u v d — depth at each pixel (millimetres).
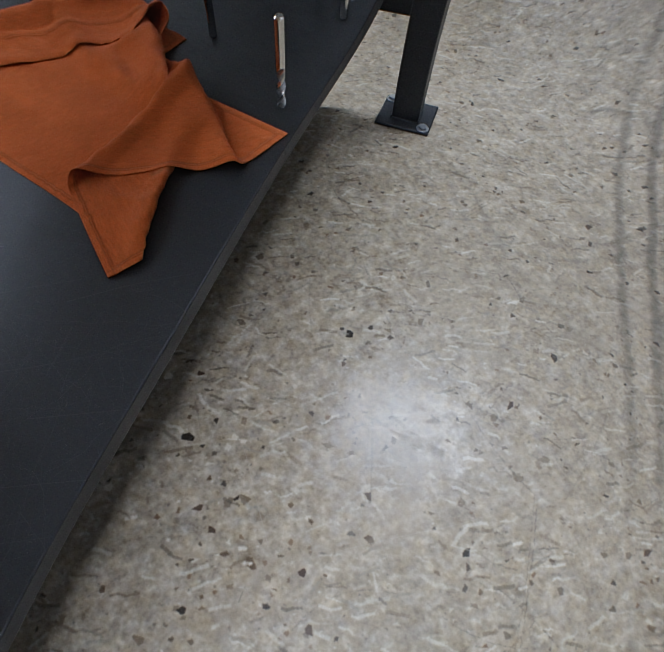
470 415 572
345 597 485
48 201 424
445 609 480
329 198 726
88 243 400
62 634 469
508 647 464
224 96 491
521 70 887
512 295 648
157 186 413
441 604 482
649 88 844
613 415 572
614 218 718
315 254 679
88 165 425
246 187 428
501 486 534
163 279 383
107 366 349
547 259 677
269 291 651
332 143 783
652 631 467
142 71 491
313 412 573
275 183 740
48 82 503
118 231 400
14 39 524
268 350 611
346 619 477
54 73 510
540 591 486
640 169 766
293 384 590
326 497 529
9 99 489
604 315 636
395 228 700
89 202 418
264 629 473
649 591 484
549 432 562
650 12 915
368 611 480
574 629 469
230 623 475
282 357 606
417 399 581
